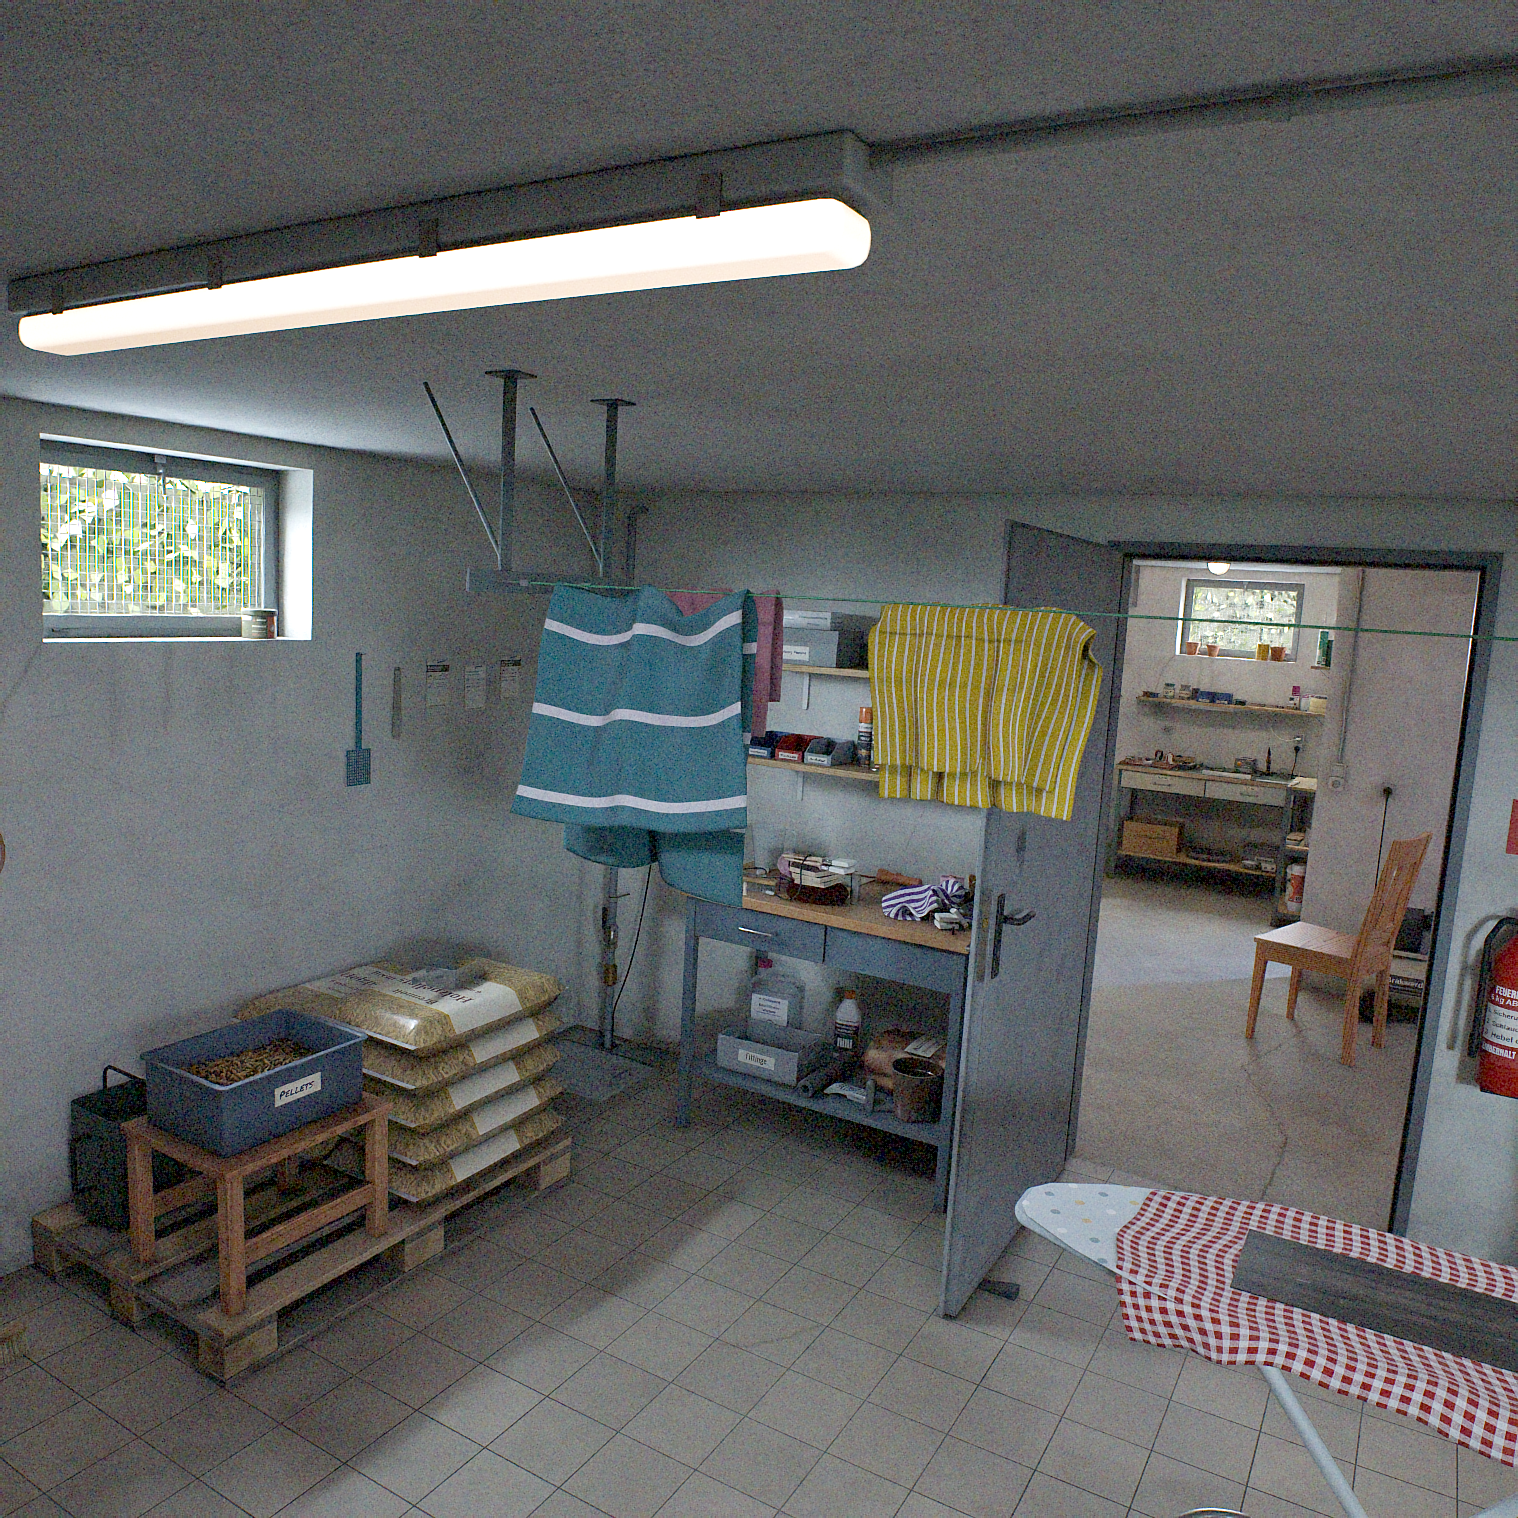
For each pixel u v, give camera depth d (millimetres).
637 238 1027
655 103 889
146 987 3159
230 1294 2567
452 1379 2633
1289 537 3342
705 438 2832
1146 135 846
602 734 1987
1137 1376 2771
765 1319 2930
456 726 4070
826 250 955
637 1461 2413
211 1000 3342
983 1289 3103
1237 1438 2565
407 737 3880
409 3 746
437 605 3927
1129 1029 5152
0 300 1659
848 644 3931
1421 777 5509
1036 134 877
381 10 757
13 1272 2909
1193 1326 1554
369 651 3699
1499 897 3153
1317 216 1044
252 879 3418
